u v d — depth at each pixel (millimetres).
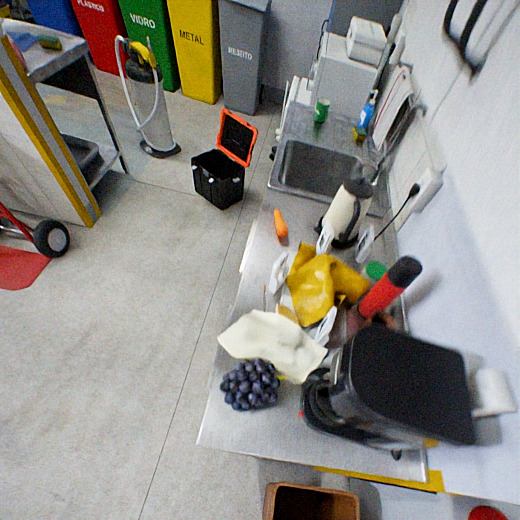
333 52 1535
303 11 2813
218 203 2259
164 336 1643
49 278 1691
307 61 3136
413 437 452
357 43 1477
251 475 1360
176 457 1338
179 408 1455
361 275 920
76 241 1867
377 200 1255
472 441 415
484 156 273
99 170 1985
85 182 1840
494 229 240
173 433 1389
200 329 1712
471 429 424
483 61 305
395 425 413
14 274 1656
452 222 735
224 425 645
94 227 1957
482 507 796
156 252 1949
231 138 2162
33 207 1857
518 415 458
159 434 1375
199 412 1464
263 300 841
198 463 1343
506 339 507
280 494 1335
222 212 2289
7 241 1767
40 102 1389
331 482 1411
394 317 903
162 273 1868
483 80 302
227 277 1956
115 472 1263
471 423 430
